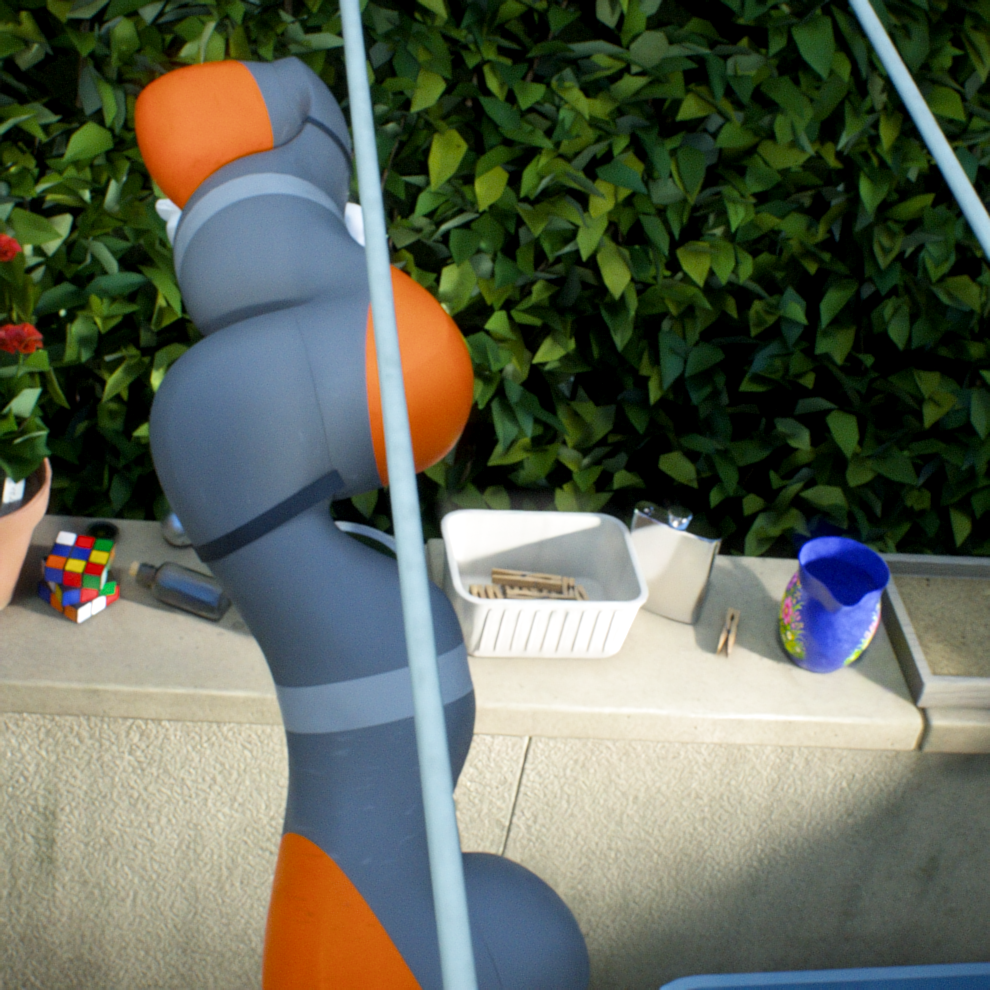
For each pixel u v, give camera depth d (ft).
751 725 7.091
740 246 8.235
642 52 7.122
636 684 7.101
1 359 6.284
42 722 6.884
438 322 4.805
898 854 7.722
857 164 7.777
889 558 7.684
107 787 7.093
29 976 7.639
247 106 5.662
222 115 5.624
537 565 7.394
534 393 8.724
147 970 7.682
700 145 7.383
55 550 6.864
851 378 8.208
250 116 5.656
